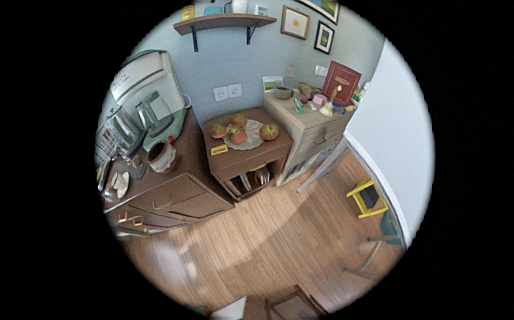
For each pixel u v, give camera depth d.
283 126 0.549
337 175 1.126
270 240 0.729
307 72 0.606
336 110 0.508
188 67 0.294
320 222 0.815
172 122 0.279
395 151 0.169
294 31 0.311
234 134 0.421
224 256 0.604
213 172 0.376
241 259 0.607
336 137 0.778
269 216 0.859
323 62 0.557
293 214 0.872
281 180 0.872
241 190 0.804
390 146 0.185
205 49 0.268
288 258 0.625
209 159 0.408
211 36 0.226
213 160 0.407
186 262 0.478
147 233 0.410
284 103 0.506
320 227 0.785
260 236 0.748
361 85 1.012
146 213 0.240
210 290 0.342
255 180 0.861
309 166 1.030
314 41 0.388
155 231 0.449
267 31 0.293
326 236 0.724
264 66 0.474
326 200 0.947
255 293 0.391
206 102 0.493
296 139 0.490
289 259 0.618
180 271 0.388
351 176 1.119
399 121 0.131
